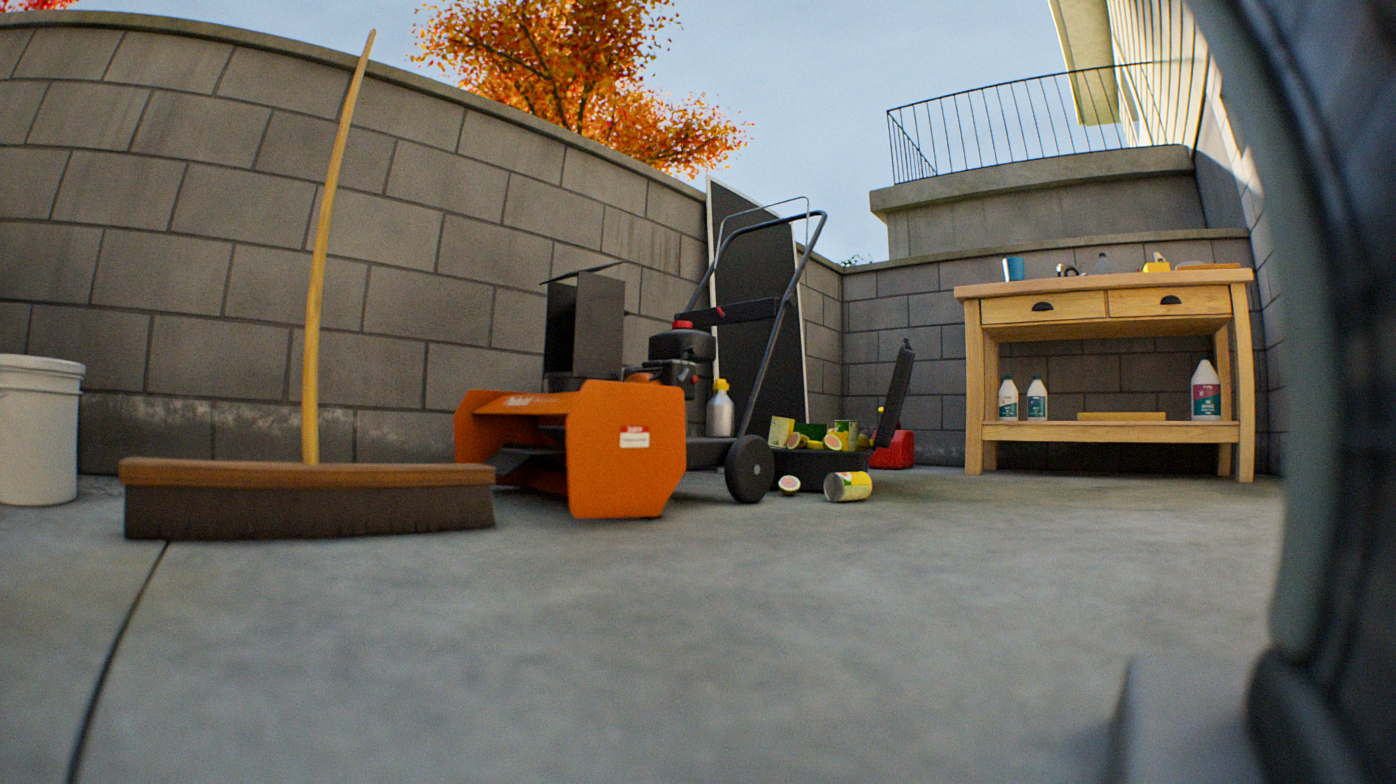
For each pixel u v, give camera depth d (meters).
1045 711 0.255
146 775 0.097
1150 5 1.916
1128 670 0.211
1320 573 0.092
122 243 0.659
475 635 0.383
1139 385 2.045
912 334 2.921
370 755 0.195
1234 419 1.678
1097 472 2.135
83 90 0.433
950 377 2.757
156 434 0.771
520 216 1.580
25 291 0.426
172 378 0.807
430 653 0.335
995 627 0.414
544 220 1.650
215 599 0.318
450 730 0.239
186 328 0.832
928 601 0.507
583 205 1.770
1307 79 0.068
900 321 2.973
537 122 1.573
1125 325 1.796
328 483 0.609
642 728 0.272
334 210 1.122
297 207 1.038
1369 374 0.069
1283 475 1.323
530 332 1.626
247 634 0.280
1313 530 0.099
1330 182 0.077
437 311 1.383
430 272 1.362
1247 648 0.245
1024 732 0.237
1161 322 1.653
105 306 0.643
